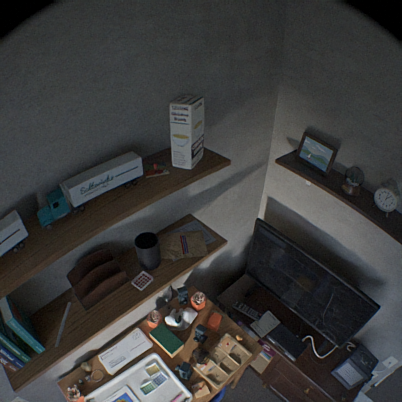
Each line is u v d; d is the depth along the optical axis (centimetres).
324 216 122.0
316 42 70.3
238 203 134.4
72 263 83.1
